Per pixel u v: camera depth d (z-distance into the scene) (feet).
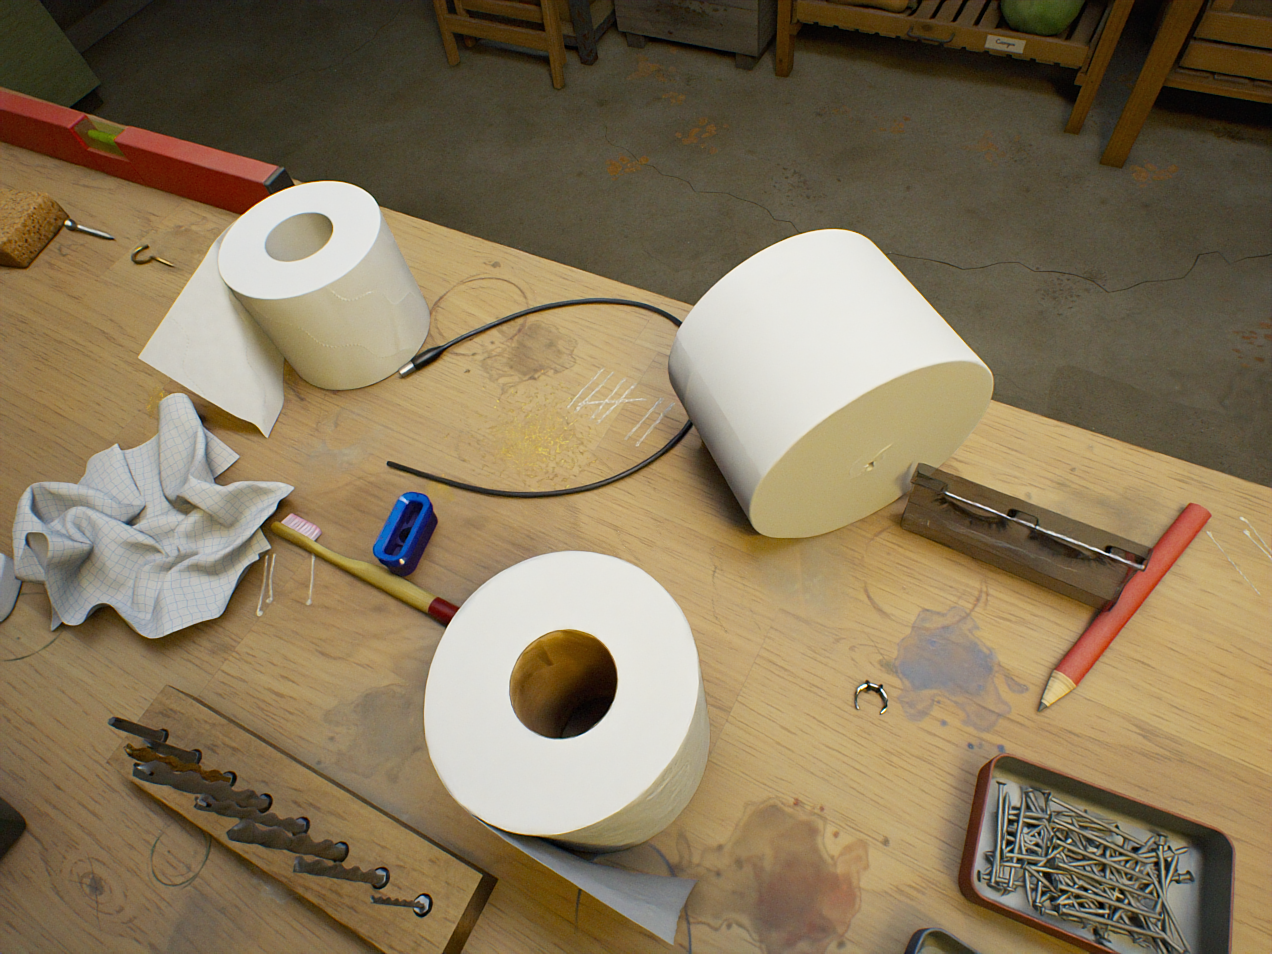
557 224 6.355
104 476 1.651
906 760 1.222
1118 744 1.197
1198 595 1.299
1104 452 1.456
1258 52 5.097
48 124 2.223
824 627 1.347
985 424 1.517
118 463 1.660
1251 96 5.252
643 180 6.509
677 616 1.034
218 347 1.641
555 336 1.770
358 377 1.724
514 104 7.288
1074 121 6.095
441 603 1.419
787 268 1.206
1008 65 6.715
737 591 1.400
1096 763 1.188
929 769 1.211
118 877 1.273
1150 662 1.254
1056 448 1.472
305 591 1.506
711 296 1.253
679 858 1.189
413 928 1.107
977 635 1.309
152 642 1.489
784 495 1.228
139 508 1.614
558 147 6.875
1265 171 5.728
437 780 1.292
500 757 0.966
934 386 1.143
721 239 6.040
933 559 1.387
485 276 1.898
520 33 7.086
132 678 1.455
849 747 1.242
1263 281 5.220
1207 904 1.059
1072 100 6.384
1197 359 4.968
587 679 1.236
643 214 6.294
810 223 6.014
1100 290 5.345
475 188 6.719
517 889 1.193
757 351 1.175
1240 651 1.246
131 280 2.051
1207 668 1.239
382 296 1.623
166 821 1.311
